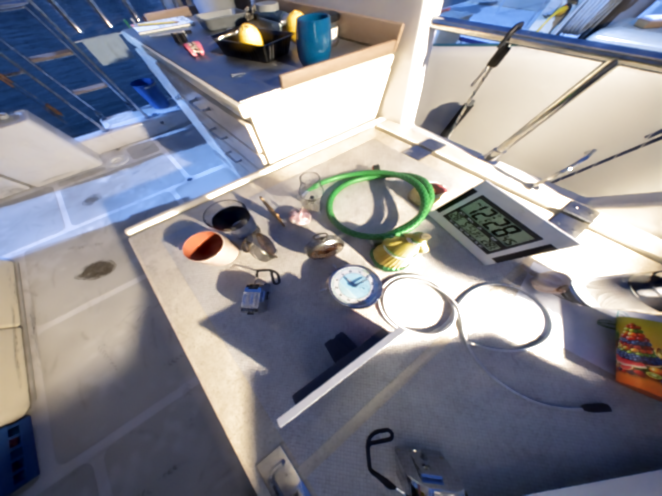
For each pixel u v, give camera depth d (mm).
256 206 489
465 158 552
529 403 279
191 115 933
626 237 407
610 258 384
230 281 390
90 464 689
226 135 681
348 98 547
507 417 272
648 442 255
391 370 305
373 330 335
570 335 319
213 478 659
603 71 332
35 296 1015
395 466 252
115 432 730
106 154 1634
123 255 1122
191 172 1472
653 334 273
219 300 371
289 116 486
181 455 691
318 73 434
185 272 403
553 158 750
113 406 769
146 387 796
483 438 262
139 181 1443
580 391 283
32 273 1084
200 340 338
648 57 297
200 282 391
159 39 638
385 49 480
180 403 766
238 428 277
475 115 832
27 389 796
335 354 311
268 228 453
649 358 263
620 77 539
